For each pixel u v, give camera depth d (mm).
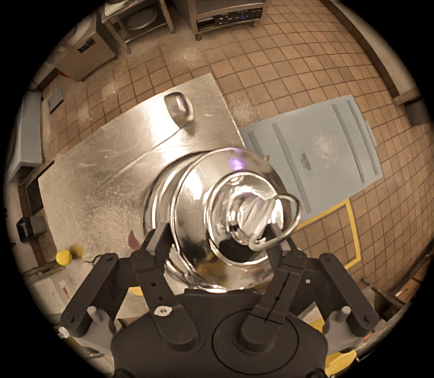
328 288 97
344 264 1361
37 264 1262
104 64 1371
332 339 53
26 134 1084
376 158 785
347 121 786
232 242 142
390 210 1346
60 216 519
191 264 128
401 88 1117
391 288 1354
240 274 142
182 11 1099
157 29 1358
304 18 1331
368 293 1161
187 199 133
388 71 1171
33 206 1394
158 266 111
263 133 794
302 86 1348
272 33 1342
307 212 793
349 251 1359
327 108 787
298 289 1049
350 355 421
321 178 792
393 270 1352
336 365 422
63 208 518
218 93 505
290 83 1349
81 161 515
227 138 507
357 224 1355
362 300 62
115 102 1373
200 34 1280
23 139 1038
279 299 69
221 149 156
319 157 791
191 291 81
